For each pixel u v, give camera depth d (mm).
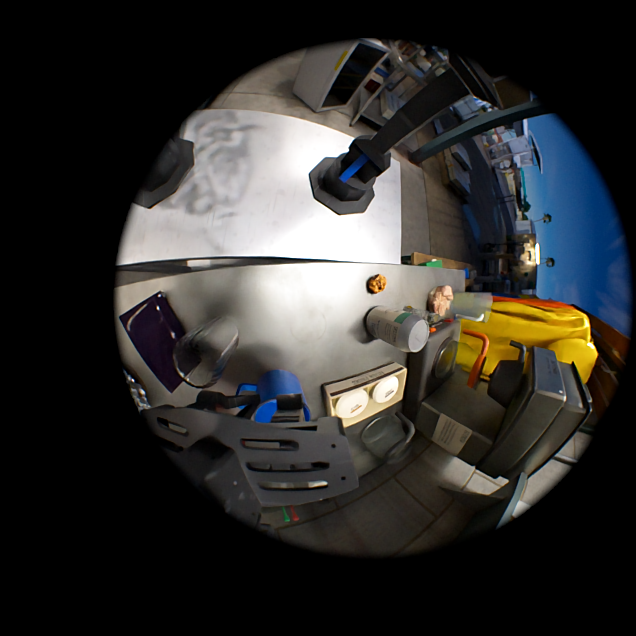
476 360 308
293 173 271
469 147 3269
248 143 174
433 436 320
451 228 2198
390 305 346
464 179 1978
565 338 312
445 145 1106
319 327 253
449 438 274
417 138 1546
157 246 102
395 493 215
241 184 204
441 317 501
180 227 135
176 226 128
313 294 241
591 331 330
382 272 321
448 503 149
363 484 250
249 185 217
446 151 1690
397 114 120
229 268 155
